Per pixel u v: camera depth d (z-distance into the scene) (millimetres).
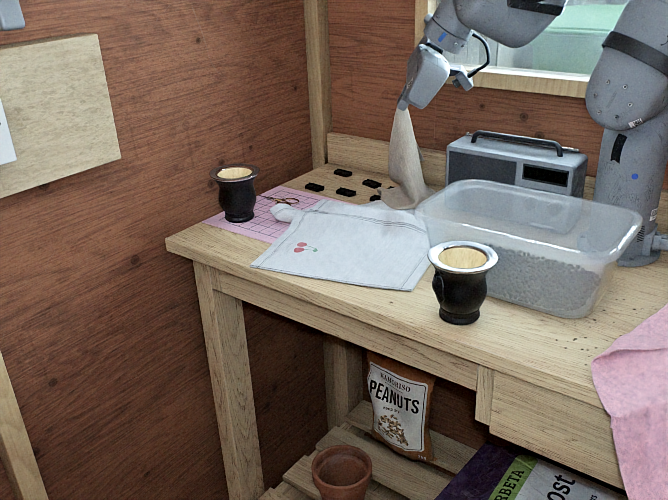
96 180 1096
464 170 1169
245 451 1388
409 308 917
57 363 1120
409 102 1098
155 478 1384
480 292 850
